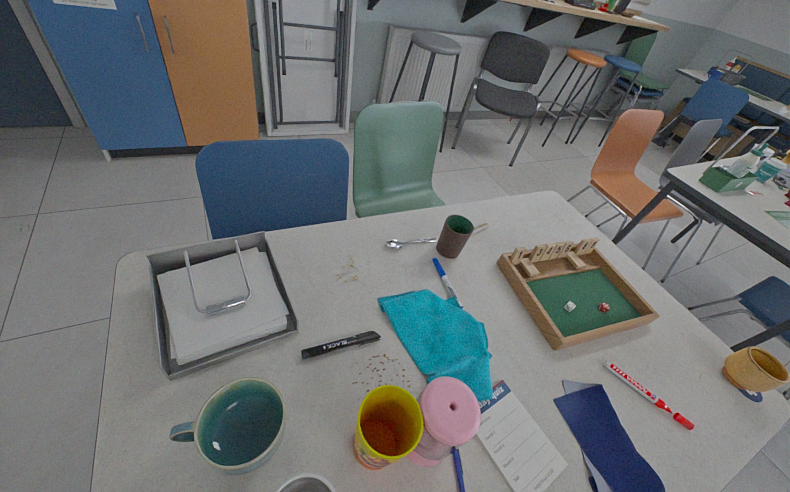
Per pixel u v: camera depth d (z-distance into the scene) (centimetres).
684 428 60.0
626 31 324.7
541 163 288.2
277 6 186.9
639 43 338.5
